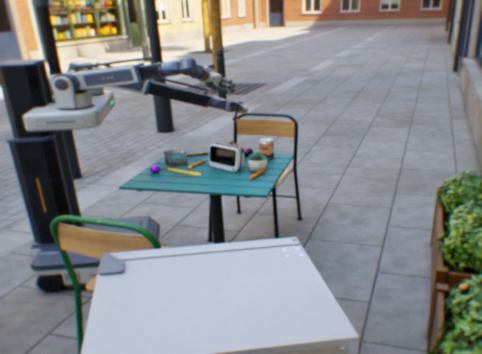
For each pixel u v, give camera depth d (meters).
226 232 3.098
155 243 1.511
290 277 1.158
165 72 2.024
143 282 1.158
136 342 0.950
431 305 1.979
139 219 2.773
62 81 2.032
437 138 5.043
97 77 2.055
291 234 3.041
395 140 5.021
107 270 1.200
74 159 4.110
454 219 2.207
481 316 1.341
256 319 1.007
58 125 2.065
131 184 2.159
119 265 1.222
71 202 2.505
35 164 2.297
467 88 6.507
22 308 2.370
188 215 3.371
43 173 2.319
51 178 2.338
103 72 2.044
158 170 2.286
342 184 3.852
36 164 2.298
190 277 1.173
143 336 0.966
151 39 5.238
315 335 0.953
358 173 4.088
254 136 5.356
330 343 0.942
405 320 2.187
